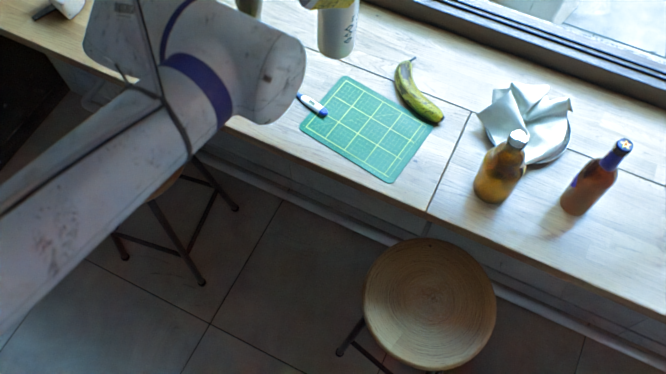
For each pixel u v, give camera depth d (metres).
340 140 1.192
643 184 1.147
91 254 1.957
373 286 1.310
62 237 0.432
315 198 2.035
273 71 0.554
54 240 0.428
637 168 1.163
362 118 1.217
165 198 2.055
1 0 1.377
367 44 1.313
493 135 1.178
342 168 1.164
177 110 0.510
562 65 1.260
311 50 1.305
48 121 2.206
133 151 0.477
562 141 1.144
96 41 0.607
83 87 2.188
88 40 0.614
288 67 0.578
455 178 1.153
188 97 0.520
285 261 1.945
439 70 1.279
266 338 1.826
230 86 0.554
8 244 0.407
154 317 1.858
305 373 1.779
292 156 1.187
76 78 2.154
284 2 1.373
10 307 0.409
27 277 0.414
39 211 0.424
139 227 2.003
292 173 1.963
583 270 1.064
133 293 1.895
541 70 1.278
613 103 1.237
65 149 0.459
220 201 2.049
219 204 2.043
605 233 1.098
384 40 1.318
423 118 1.220
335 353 1.799
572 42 1.246
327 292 1.895
